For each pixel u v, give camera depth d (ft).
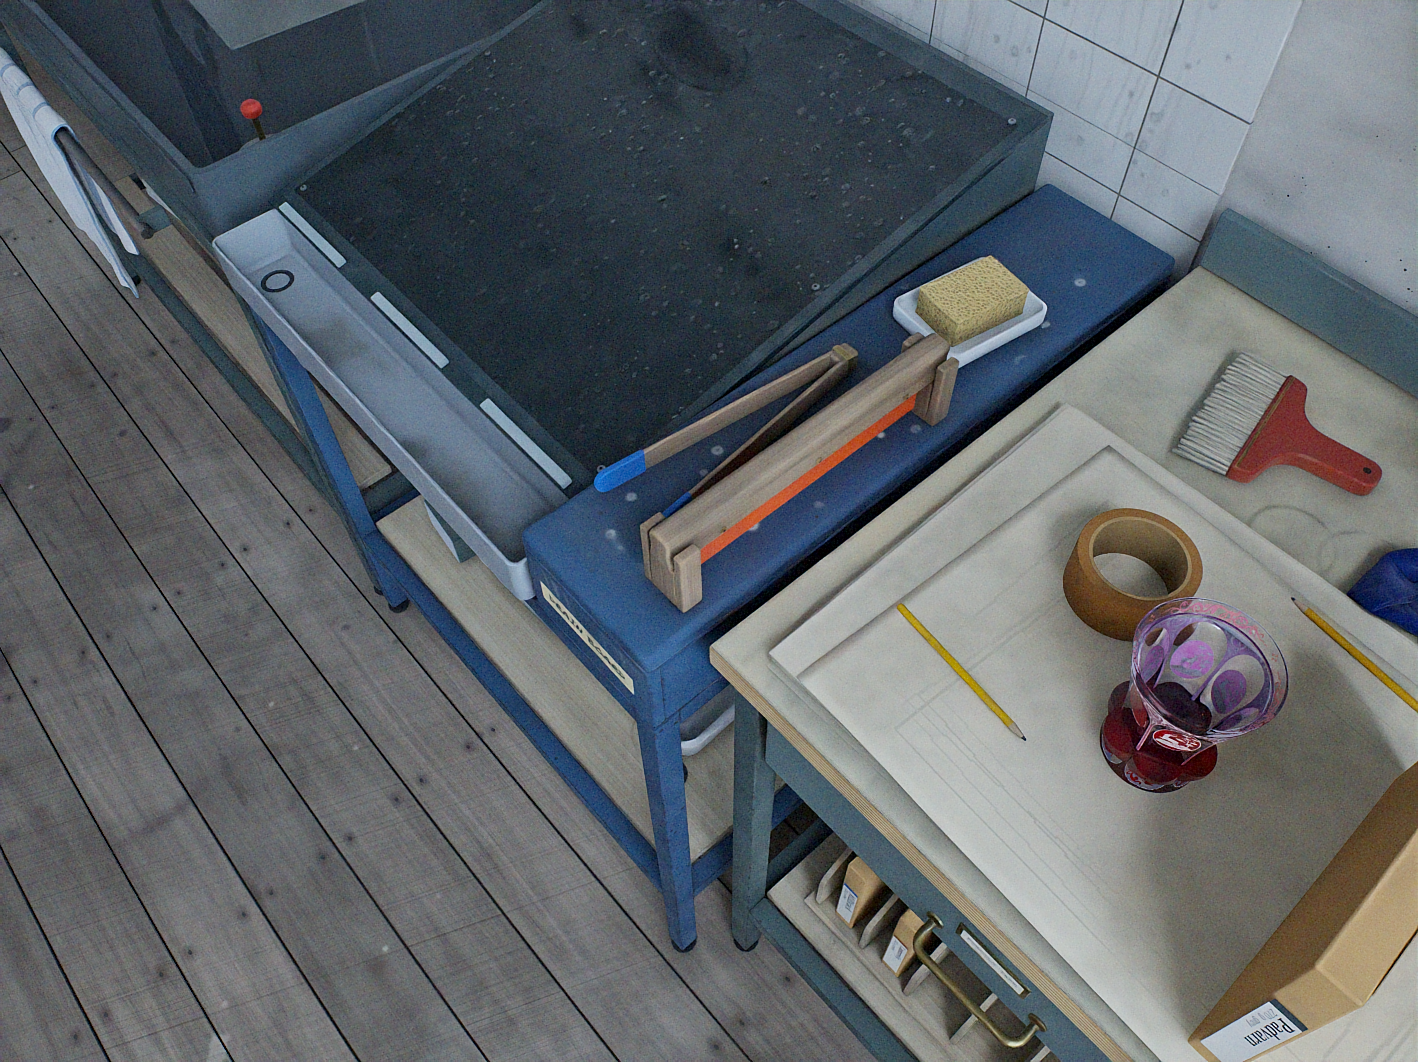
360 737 6.054
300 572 6.690
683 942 5.212
